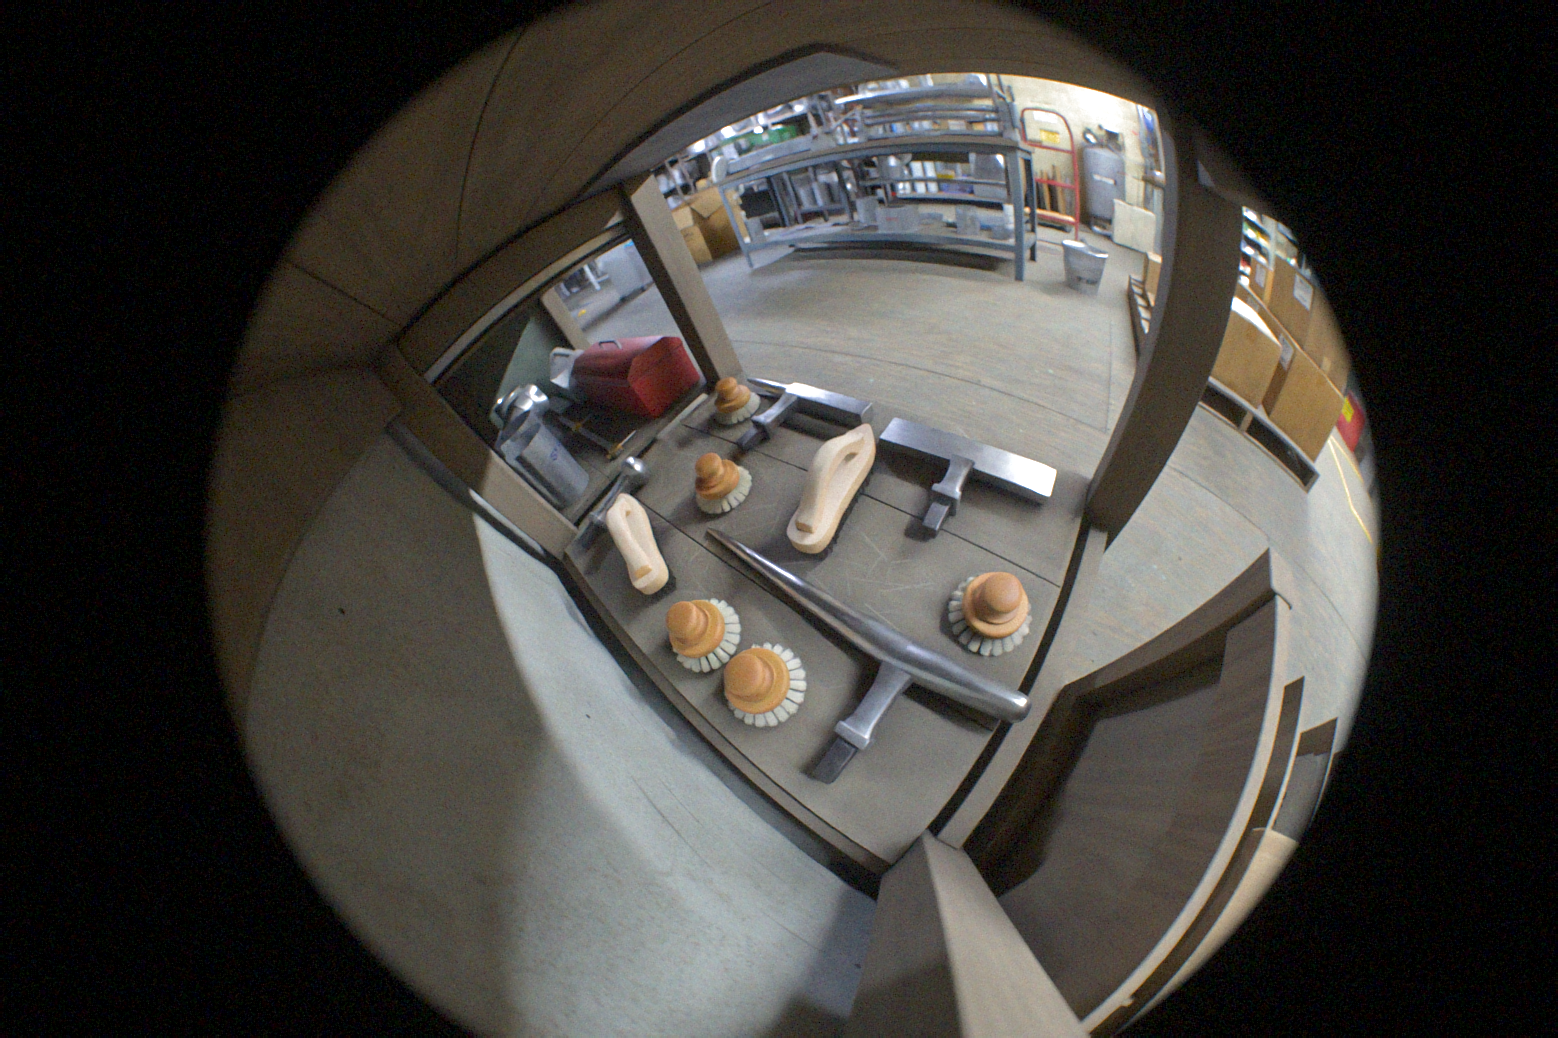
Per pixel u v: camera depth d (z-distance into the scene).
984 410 0.885
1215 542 0.470
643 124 0.185
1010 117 0.571
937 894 0.151
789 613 0.511
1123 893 0.092
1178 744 0.157
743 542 0.600
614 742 0.336
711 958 0.117
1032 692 0.375
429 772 0.104
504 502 0.584
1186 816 0.080
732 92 0.154
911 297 1.370
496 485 0.557
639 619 0.577
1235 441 0.534
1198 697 0.161
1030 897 0.199
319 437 0.090
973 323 1.142
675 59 0.067
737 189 3.130
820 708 0.428
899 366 1.083
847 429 0.677
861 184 1.768
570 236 0.434
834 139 1.578
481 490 0.533
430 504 0.378
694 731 0.568
